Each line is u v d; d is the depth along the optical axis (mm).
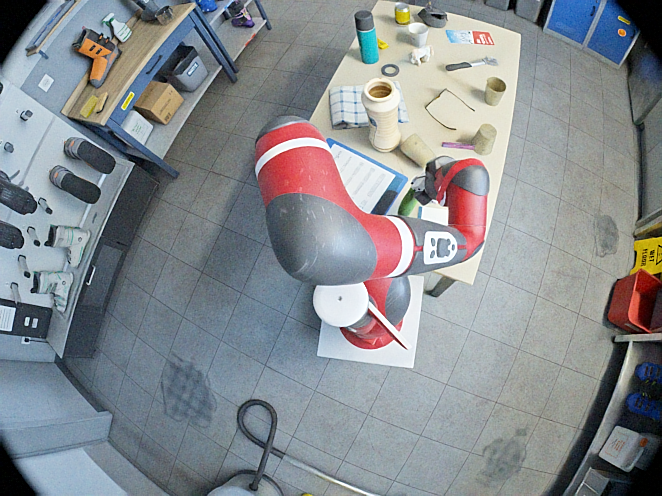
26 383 1441
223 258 1942
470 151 1045
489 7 2059
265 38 2340
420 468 1480
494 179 1010
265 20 2239
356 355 1068
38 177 1380
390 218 468
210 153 2141
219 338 1838
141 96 1889
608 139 1647
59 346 1656
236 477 1497
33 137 1241
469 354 1578
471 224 639
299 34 2279
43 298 1651
